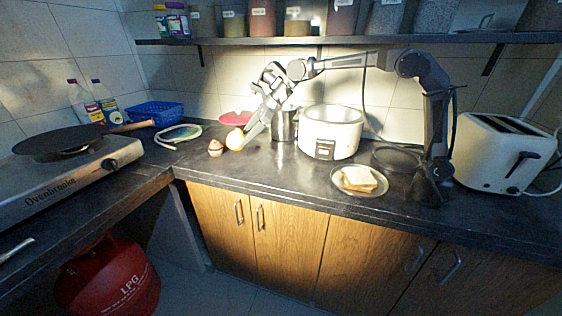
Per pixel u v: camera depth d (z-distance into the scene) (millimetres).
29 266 433
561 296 541
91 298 755
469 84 744
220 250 1040
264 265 969
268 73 578
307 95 962
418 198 572
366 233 645
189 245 1055
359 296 840
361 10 737
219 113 1188
